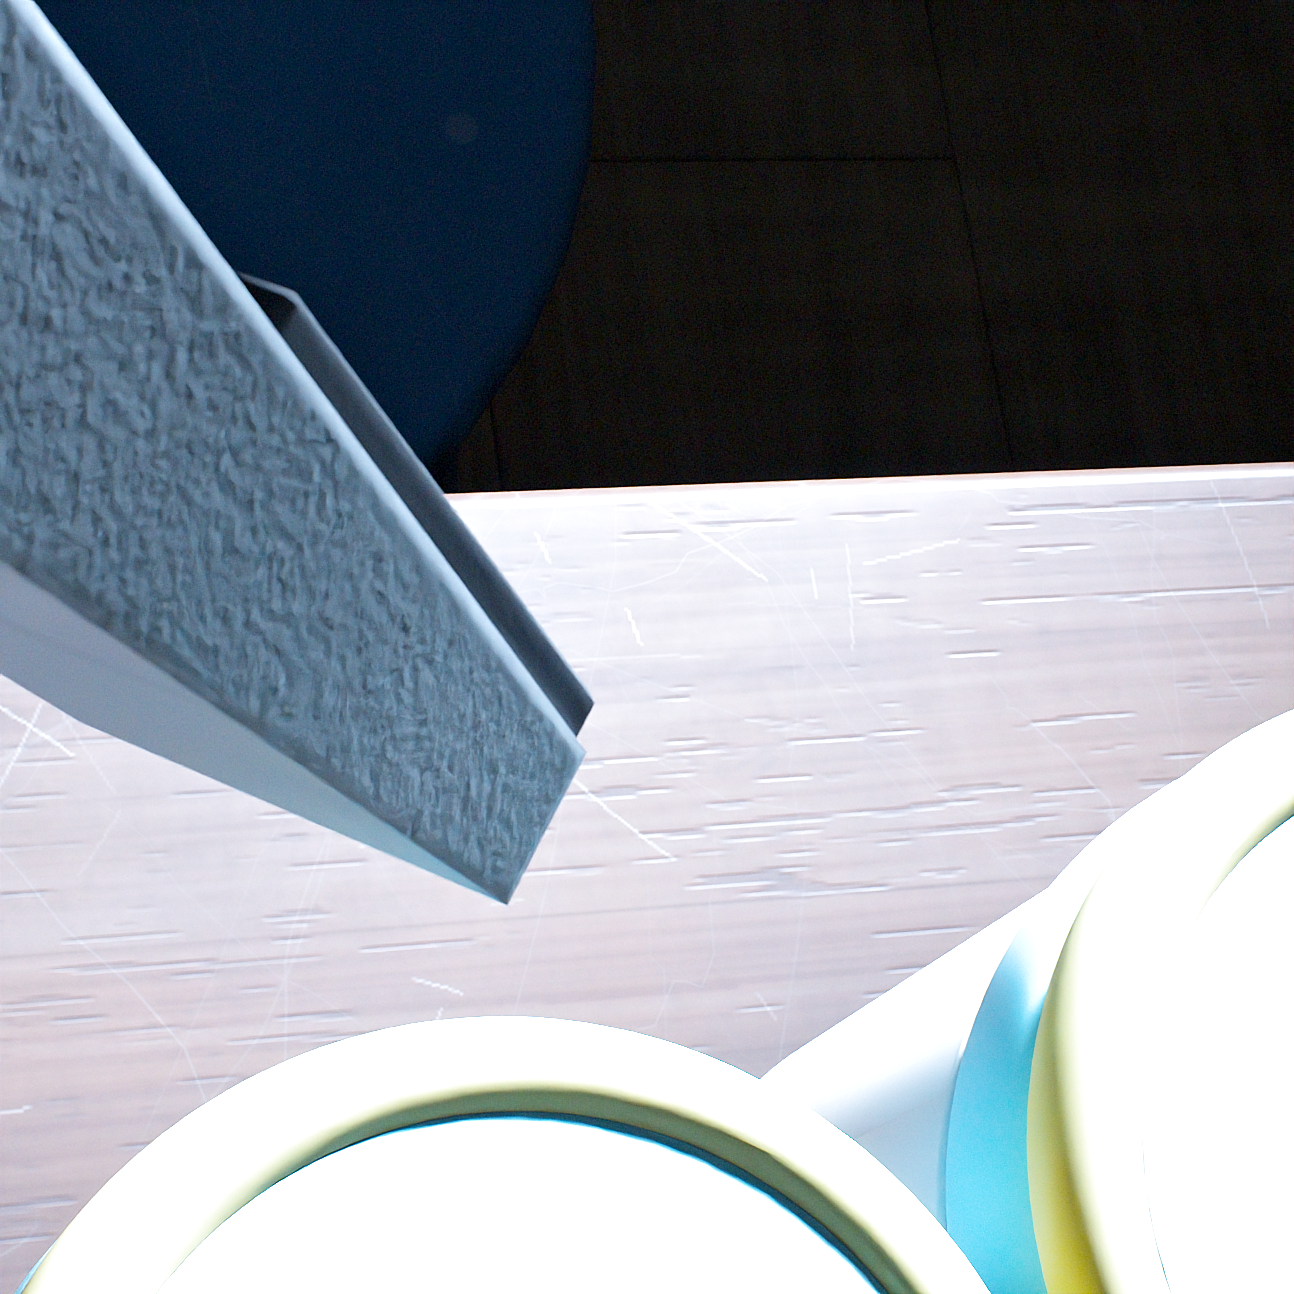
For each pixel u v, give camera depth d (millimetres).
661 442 1246
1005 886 405
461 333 732
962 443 1280
